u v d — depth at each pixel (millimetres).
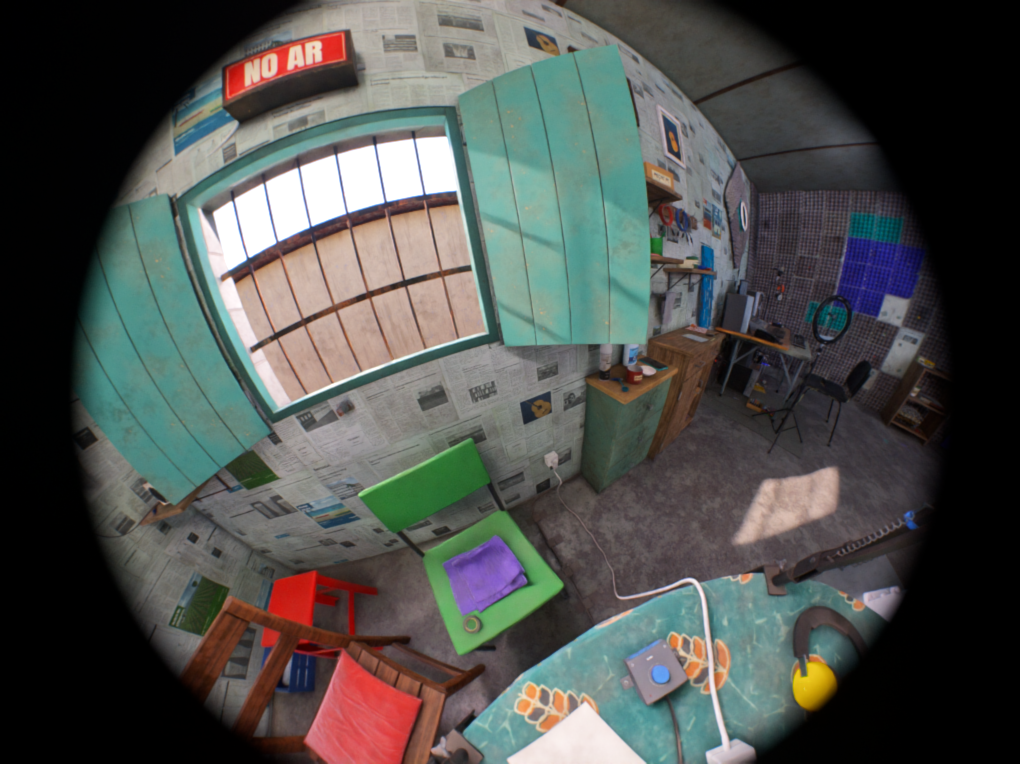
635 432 902
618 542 822
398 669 243
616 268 417
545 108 229
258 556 489
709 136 494
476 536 641
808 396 1059
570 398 912
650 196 486
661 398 888
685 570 580
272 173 197
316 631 219
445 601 435
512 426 840
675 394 926
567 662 156
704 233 854
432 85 199
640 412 834
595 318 506
